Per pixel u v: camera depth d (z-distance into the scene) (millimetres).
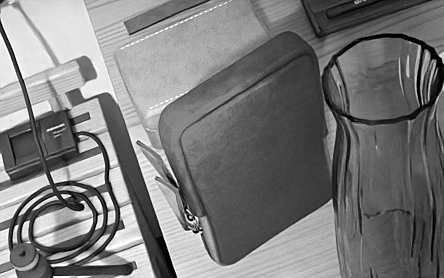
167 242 766
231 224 686
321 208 744
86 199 1125
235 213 679
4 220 1151
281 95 614
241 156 635
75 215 1126
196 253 754
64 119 1176
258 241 722
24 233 1133
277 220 712
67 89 1182
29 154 1171
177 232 769
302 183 694
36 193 1154
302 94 624
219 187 649
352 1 839
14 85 1170
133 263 1067
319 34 830
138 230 1091
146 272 1058
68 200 1132
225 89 597
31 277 924
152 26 897
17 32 1186
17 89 1166
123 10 919
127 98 858
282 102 619
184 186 642
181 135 601
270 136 636
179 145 605
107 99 1316
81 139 1194
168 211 782
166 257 1627
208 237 695
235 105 600
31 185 1168
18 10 1160
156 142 805
